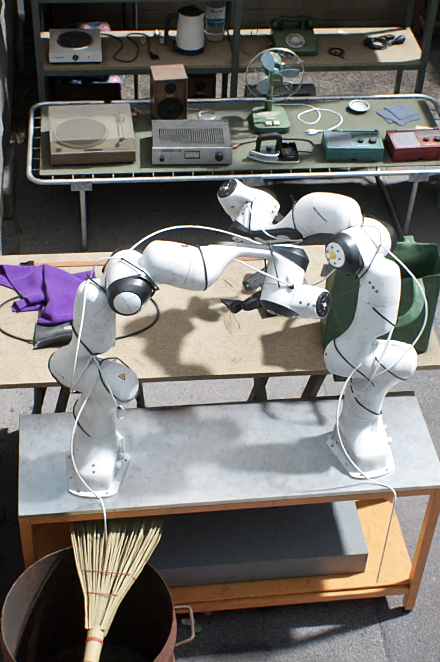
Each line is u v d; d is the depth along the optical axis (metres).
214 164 4.768
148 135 4.923
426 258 3.328
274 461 3.203
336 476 3.169
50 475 3.133
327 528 3.527
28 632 3.211
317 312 2.813
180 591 3.448
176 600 3.422
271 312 2.840
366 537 3.632
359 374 3.023
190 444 3.241
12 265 3.617
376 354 3.002
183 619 3.538
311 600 3.478
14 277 3.596
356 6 6.591
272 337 3.438
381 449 3.159
